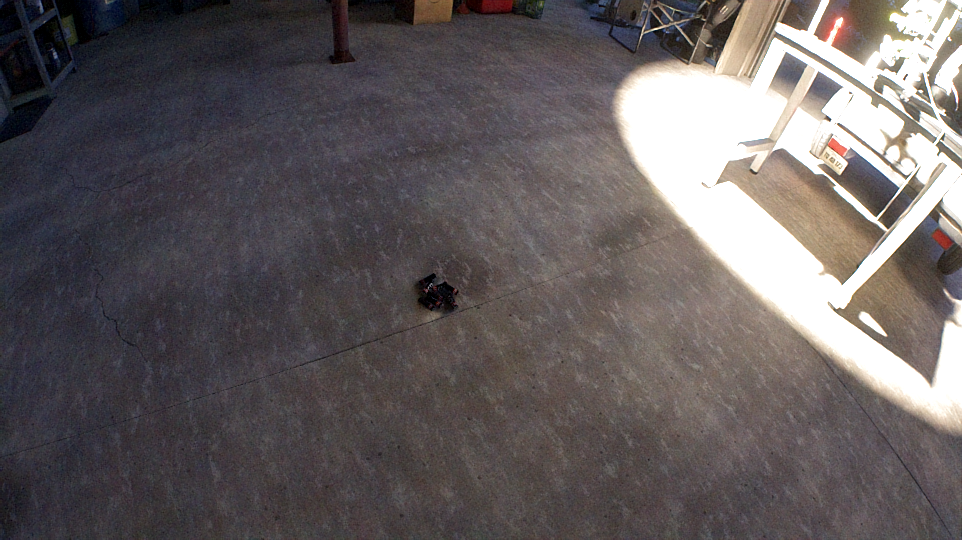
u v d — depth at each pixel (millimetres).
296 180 1315
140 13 2920
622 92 2339
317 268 1073
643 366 1012
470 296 1089
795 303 1274
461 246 1211
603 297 1156
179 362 809
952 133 856
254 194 1239
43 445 571
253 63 1998
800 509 760
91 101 1599
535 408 896
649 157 1794
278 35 2368
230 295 964
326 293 1023
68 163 1224
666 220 1469
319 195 1278
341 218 1219
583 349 1024
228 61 2007
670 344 1073
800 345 1137
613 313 1121
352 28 2556
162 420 708
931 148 805
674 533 722
